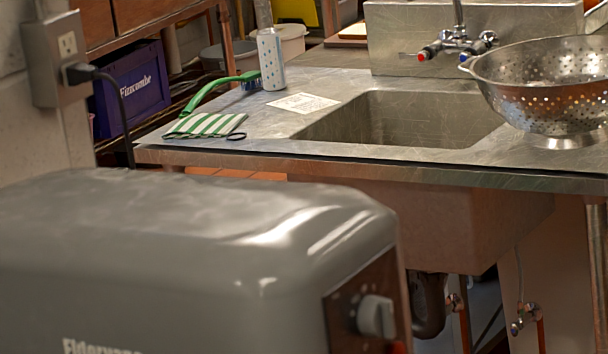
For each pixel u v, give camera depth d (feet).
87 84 7.549
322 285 5.829
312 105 12.303
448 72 12.508
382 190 11.310
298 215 6.150
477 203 11.023
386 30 12.668
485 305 15.019
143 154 11.991
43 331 6.308
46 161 7.588
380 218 6.217
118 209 6.462
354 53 13.577
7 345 6.437
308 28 25.396
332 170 11.174
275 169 11.419
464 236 11.089
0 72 7.301
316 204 6.243
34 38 7.353
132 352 6.101
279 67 12.767
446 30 12.382
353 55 13.522
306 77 13.068
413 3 12.476
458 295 13.092
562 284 13.247
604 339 10.632
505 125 11.267
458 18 12.153
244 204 6.329
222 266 5.825
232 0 24.727
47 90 7.414
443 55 12.483
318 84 12.833
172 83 22.458
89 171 7.003
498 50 11.196
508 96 10.440
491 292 15.277
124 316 6.063
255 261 5.803
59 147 7.656
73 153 7.740
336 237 6.002
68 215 6.471
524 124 10.561
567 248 13.104
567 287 13.234
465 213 11.026
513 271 13.441
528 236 13.249
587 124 10.453
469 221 11.031
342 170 11.132
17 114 7.408
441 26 12.411
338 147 11.281
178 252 5.971
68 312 6.205
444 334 14.545
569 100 10.283
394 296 6.238
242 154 11.543
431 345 14.367
